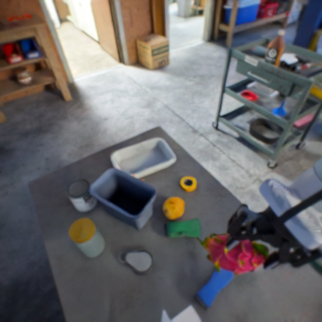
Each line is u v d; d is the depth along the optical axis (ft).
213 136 7.715
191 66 11.601
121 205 2.729
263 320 1.898
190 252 2.316
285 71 4.905
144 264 2.168
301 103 4.893
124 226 2.549
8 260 5.068
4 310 4.397
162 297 2.047
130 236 2.464
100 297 2.068
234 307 1.971
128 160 3.260
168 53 11.415
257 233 1.132
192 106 9.042
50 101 9.766
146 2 10.532
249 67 5.654
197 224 2.349
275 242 1.136
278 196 0.861
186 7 17.144
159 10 11.435
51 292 4.581
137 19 10.785
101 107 9.267
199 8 17.560
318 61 5.491
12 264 5.003
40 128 8.443
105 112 9.001
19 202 6.150
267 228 1.100
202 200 2.745
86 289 2.119
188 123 8.278
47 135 8.133
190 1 16.996
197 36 14.680
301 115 5.624
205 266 2.216
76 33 16.137
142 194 2.487
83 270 2.238
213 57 12.270
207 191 2.834
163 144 3.279
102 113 8.961
